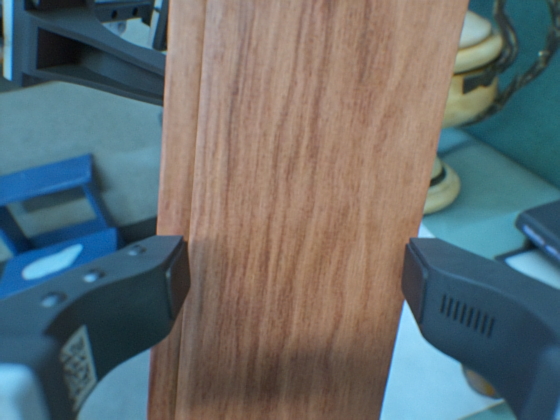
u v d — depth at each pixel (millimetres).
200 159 136
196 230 141
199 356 153
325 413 165
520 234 662
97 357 94
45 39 186
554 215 553
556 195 724
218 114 133
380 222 148
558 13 505
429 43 134
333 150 140
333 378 161
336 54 132
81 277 95
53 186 1439
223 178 138
